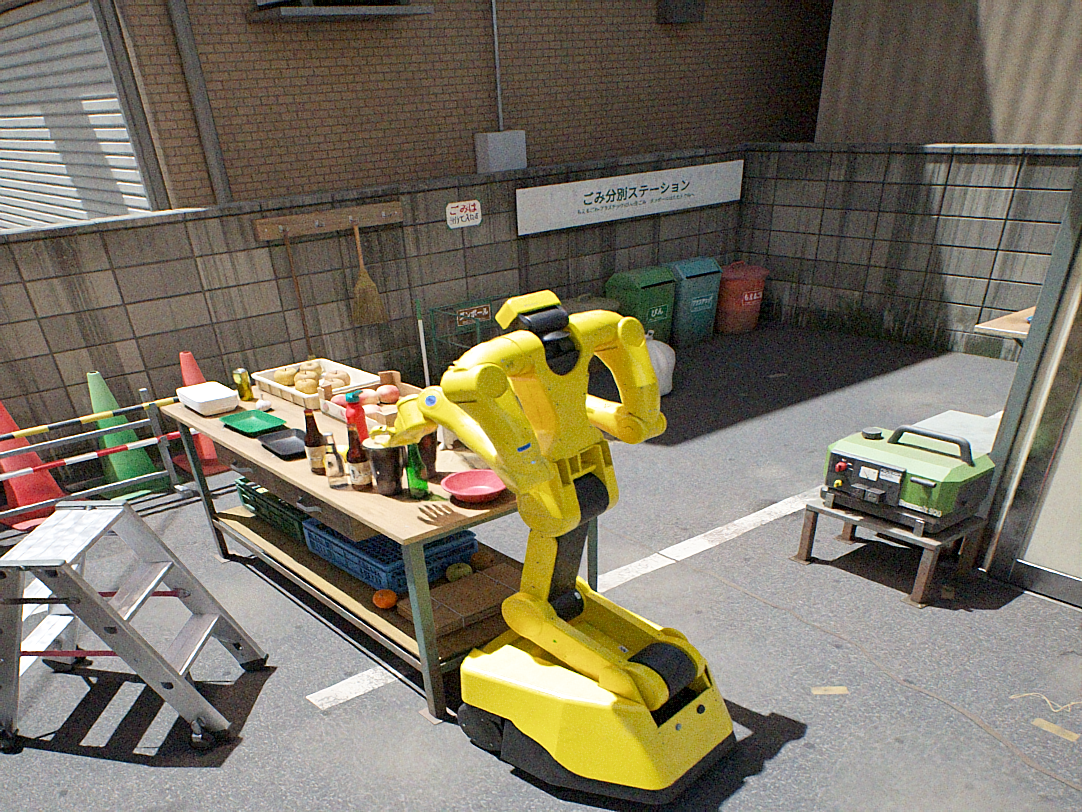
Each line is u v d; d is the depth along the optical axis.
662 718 2.343
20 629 2.488
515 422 1.849
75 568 2.755
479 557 3.054
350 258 5.024
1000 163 5.164
